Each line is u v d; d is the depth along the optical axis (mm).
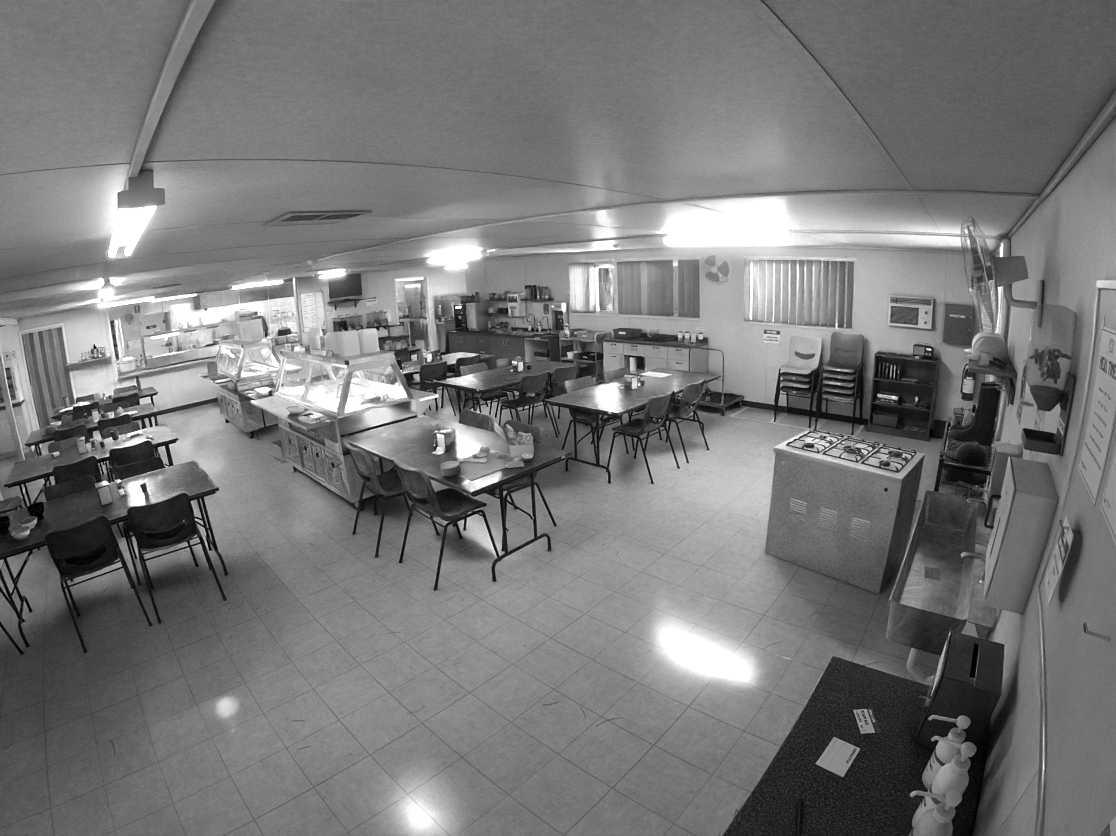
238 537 4047
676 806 1759
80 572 2481
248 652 2644
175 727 1998
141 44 460
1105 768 334
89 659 2337
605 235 5093
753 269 6985
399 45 654
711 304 7663
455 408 8177
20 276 2090
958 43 546
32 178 780
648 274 8140
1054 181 1146
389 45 648
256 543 3957
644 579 3439
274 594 3255
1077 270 970
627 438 6407
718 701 2315
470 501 3663
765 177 1829
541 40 685
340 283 11176
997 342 2462
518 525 4289
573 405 5047
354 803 1759
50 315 6835
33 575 3110
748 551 3692
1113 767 318
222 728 2055
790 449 3365
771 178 1842
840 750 1031
